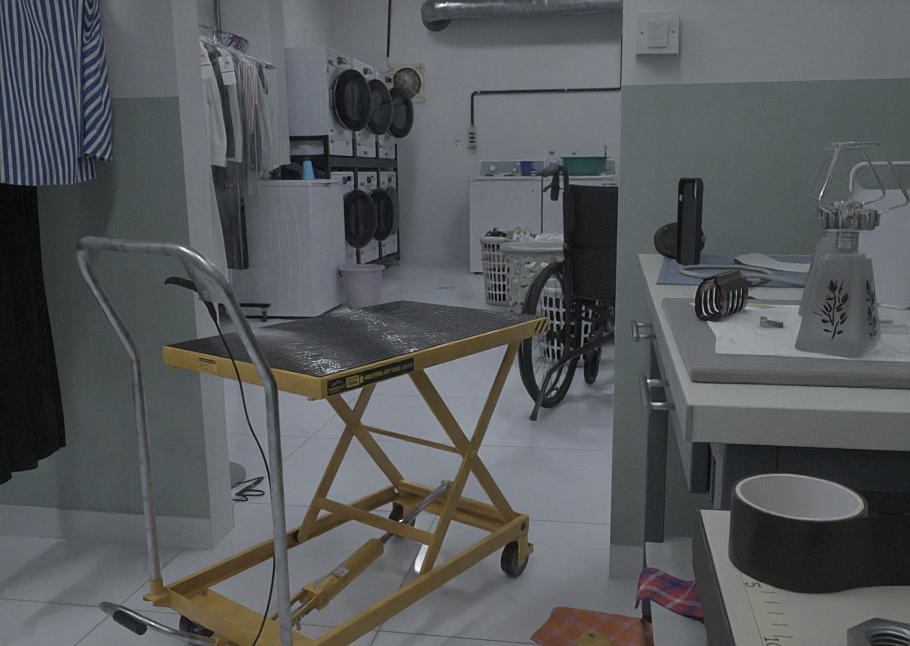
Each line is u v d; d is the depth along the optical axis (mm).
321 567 2033
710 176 1758
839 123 1696
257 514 2353
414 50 8485
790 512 460
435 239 8837
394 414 3318
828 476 609
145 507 1584
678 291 1147
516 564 1969
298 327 1790
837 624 376
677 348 778
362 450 2890
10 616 1818
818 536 397
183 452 2100
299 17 7643
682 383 651
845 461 605
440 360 1594
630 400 1882
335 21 8560
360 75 6713
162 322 2038
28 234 1870
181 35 1923
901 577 408
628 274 1827
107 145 1874
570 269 3261
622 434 1901
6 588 1942
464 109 8519
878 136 1689
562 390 3469
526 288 4869
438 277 7665
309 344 1610
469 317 1893
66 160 1735
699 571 475
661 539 1726
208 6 5941
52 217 2031
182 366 1580
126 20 1903
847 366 651
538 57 8298
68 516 2185
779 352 698
